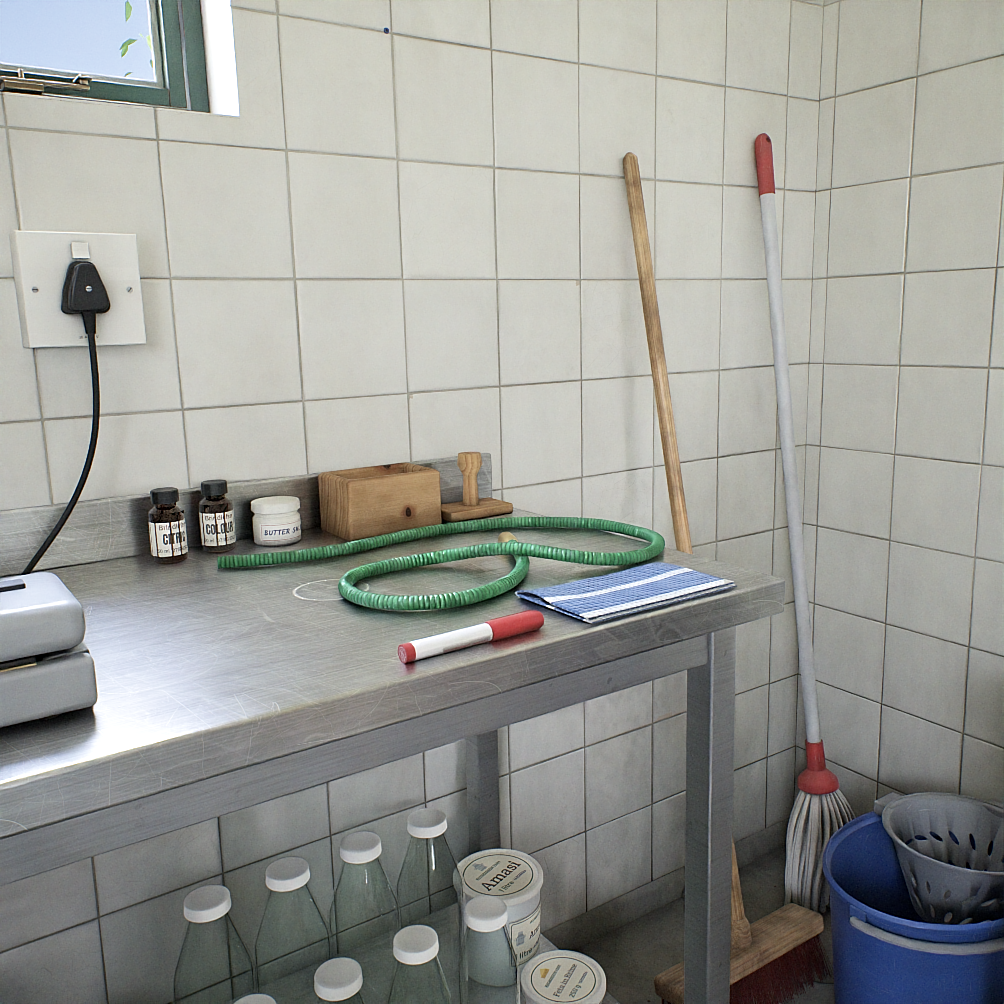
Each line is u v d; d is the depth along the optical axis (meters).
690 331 1.566
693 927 1.013
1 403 1.015
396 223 1.242
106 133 1.035
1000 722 1.528
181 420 1.122
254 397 1.168
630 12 1.405
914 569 1.619
